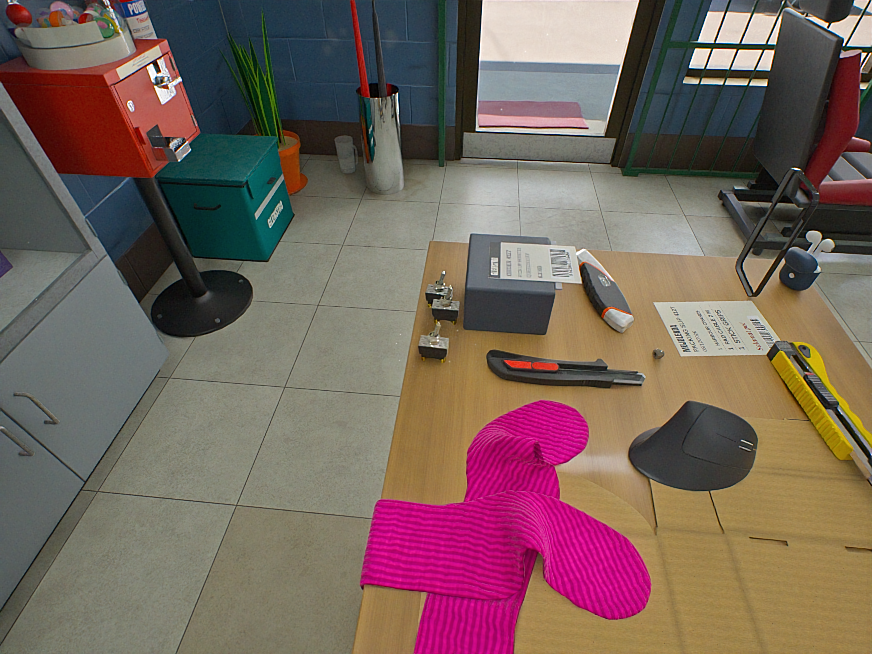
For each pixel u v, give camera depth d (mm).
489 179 2529
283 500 1279
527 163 2658
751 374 569
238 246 1978
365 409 1487
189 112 1436
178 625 1073
